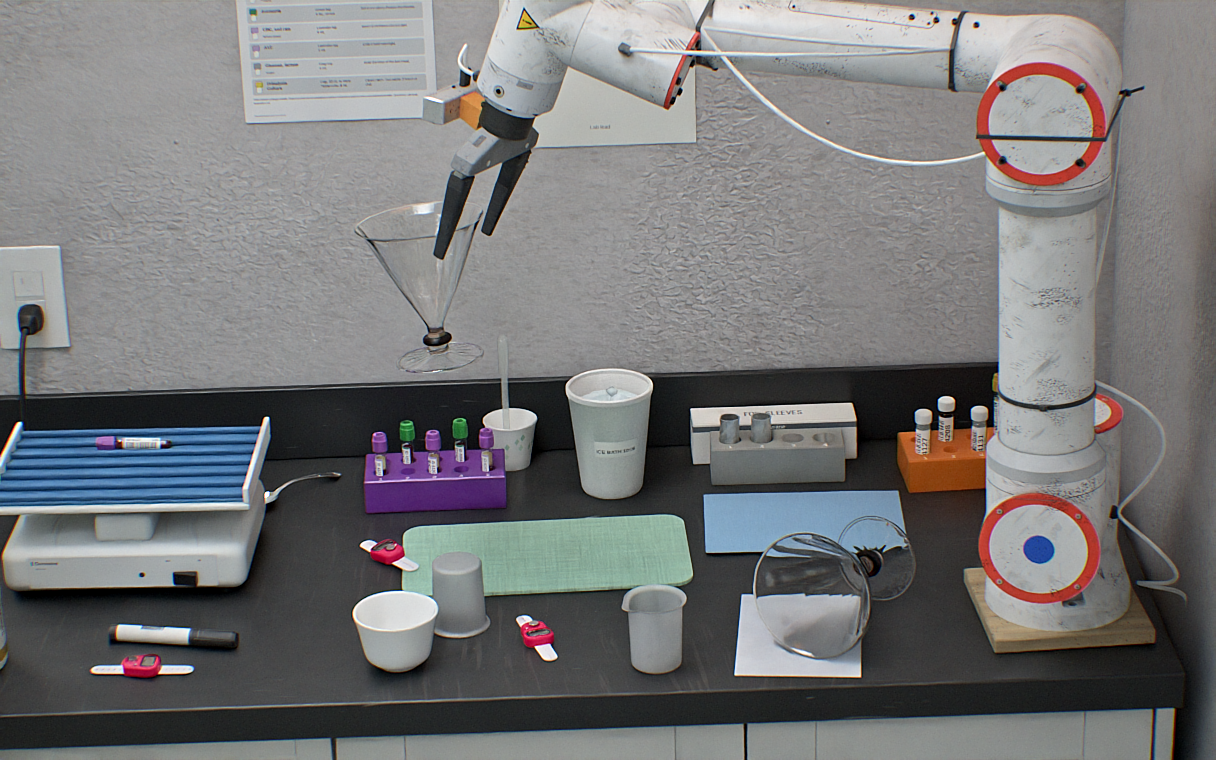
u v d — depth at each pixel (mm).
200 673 3017
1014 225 2749
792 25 2880
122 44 3313
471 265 3425
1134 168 3300
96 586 3167
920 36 2852
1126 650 3007
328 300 3438
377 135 3361
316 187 3383
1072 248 2744
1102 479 2850
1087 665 2981
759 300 3450
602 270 3431
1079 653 3004
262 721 2956
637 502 3364
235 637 3058
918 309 3459
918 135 3375
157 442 3245
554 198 3395
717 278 3438
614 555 3230
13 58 3316
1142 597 3114
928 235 3423
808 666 2994
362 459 3494
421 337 3458
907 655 3011
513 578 3185
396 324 3451
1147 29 3197
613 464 3350
